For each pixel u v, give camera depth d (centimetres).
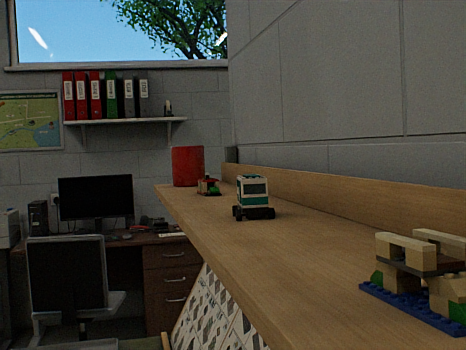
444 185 51.6
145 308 383.6
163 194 113.9
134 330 422.2
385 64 61.7
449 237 29.8
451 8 49.0
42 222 391.0
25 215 436.7
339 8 73.5
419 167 55.8
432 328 27.0
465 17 47.1
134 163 451.6
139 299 456.1
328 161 80.6
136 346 141.1
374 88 64.7
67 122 411.4
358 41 68.2
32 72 434.1
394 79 59.8
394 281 32.2
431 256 27.9
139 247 432.9
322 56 80.6
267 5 108.1
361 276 38.0
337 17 74.3
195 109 459.6
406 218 51.7
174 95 455.9
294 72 93.8
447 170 51.0
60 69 433.6
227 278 42.1
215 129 463.4
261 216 68.6
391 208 54.5
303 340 26.2
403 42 57.5
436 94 52.1
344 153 74.6
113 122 423.5
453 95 49.4
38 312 320.1
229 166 137.5
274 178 96.7
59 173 440.6
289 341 26.3
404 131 58.4
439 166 52.2
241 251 48.9
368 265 41.2
